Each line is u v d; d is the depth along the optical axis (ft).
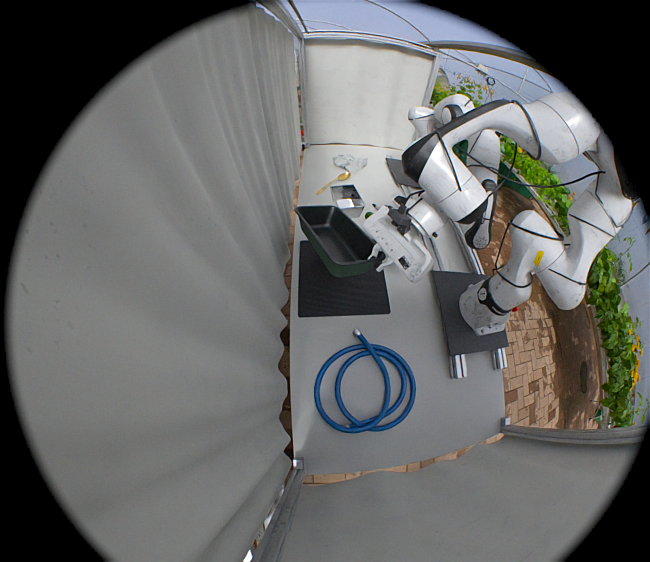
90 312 0.171
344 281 2.057
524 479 0.649
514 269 1.062
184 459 0.379
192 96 0.211
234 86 0.389
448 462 1.429
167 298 0.428
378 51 0.947
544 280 0.845
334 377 1.775
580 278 0.554
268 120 0.979
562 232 3.338
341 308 1.965
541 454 0.798
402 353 1.851
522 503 0.436
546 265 0.769
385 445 1.583
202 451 0.479
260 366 1.258
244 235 0.948
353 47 0.902
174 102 0.180
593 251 0.390
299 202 2.458
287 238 2.174
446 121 1.033
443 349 1.867
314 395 1.682
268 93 0.827
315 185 2.595
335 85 1.799
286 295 1.921
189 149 0.375
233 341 0.890
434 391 1.738
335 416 1.667
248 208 0.893
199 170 0.476
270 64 0.580
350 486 1.335
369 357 1.836
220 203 0.679
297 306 1.976
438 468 1.374
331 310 1.956
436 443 1.573
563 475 0.359
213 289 0.663
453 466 1.314
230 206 0.740
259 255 1.173
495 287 1.334
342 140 3.108
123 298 0.274
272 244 1.601
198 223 0.529
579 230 0.432
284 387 1.633
